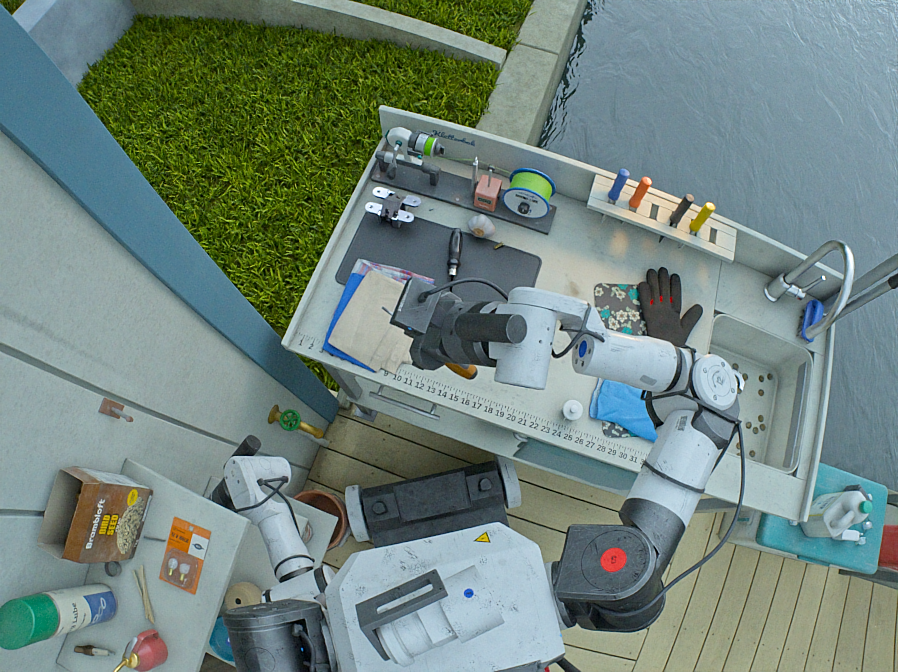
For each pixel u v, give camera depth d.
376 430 2.024
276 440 1.527
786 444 1.170
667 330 1.154
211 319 0.935
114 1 2.747
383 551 0.618
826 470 1.589
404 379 1.157
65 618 0.589
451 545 0.610
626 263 1.237
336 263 1.236
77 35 2.605
